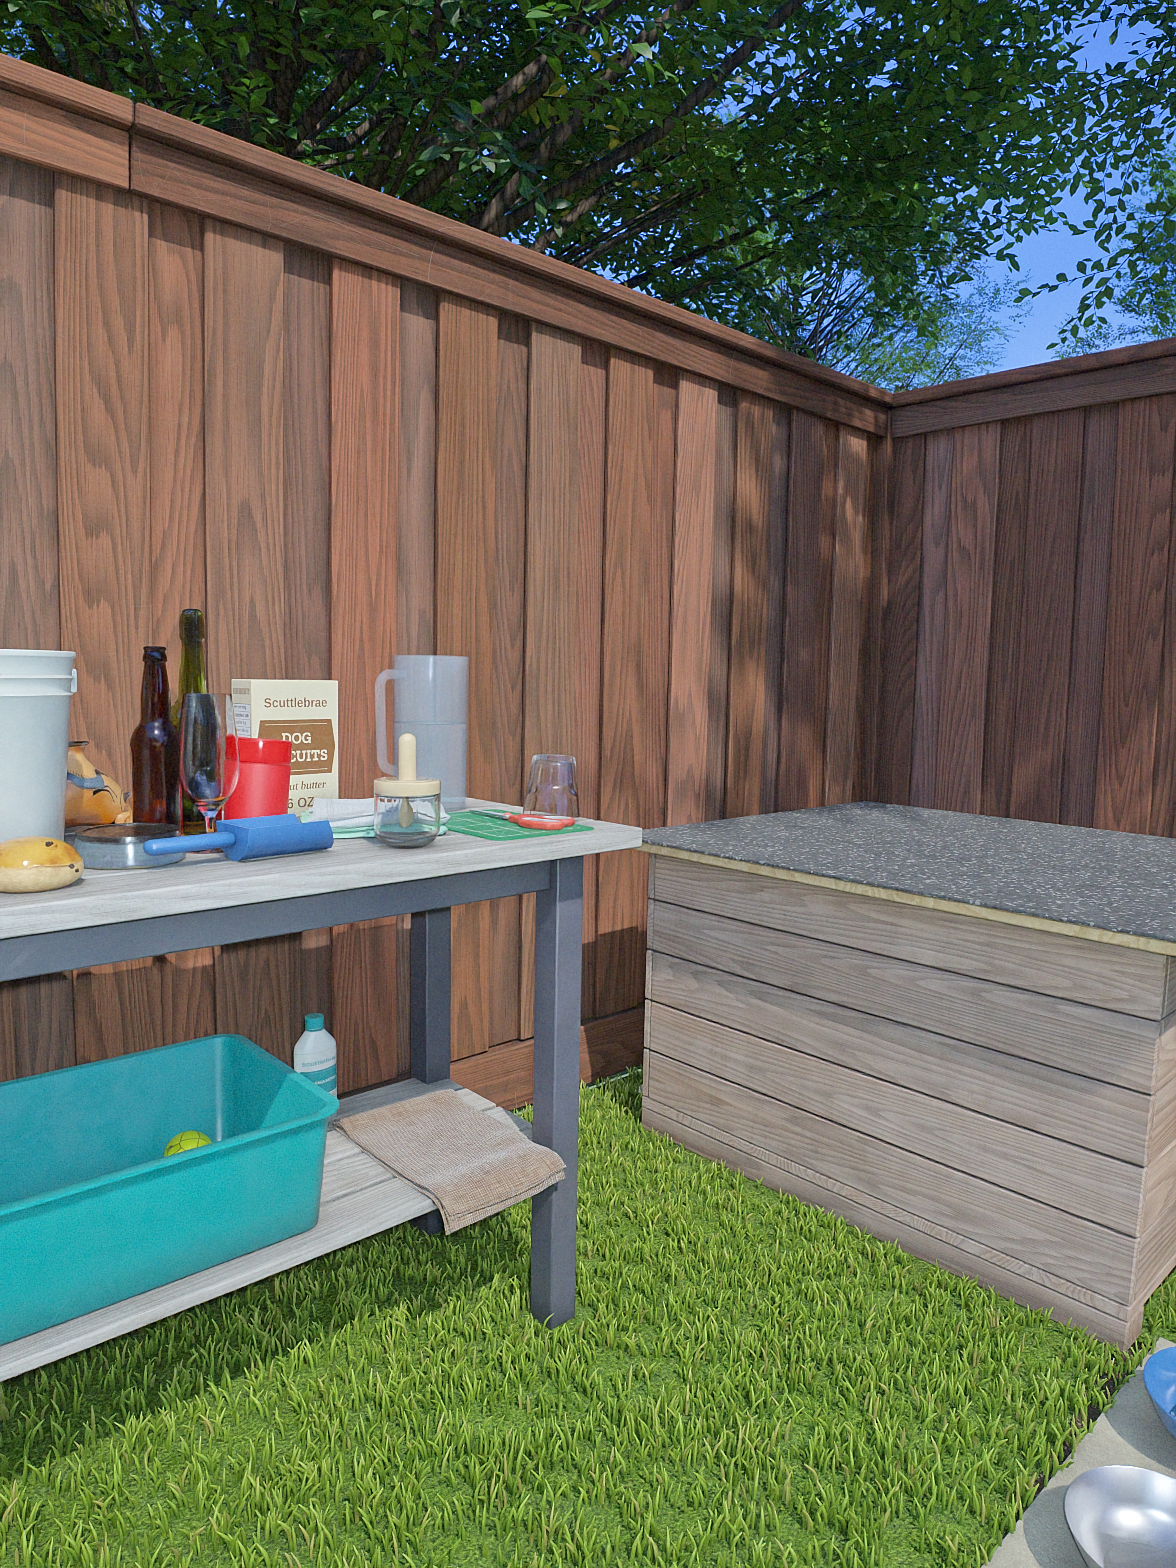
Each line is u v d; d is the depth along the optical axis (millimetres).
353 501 1826
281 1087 1323
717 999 1968
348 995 1916
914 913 1641
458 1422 1252
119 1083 1342
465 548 2003
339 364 1780
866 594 3042
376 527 1863
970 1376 1355
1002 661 2810
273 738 1412
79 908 913
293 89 3762
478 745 2072
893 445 2994
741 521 2584
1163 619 2481
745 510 2591
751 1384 1330
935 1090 1629
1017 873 1721
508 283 1994
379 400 1842
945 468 2897
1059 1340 1454
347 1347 1398
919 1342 1450
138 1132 1360
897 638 3028
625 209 4866
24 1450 1161
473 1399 1312
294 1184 1195
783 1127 1865
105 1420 1219
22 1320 997
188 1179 1099
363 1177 1361
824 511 2854
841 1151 1771
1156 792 2528
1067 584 2646
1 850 928
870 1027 1714
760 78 5152
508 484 2086
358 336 1800
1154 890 1595
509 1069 2200
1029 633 2730
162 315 1584
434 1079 1688
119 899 937
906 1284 1594
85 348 1495
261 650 1734
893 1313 1485
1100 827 2621
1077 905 1477
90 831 1086
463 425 1972
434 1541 1092
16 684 998
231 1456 1204
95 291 1496
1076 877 1694
